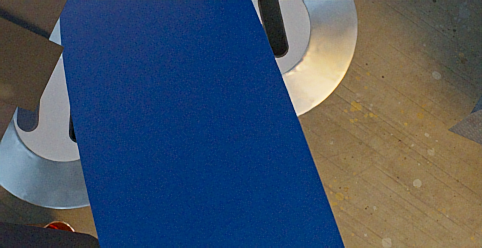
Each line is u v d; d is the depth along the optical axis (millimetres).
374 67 435
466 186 427
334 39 381
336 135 431
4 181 385
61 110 384
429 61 435
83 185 382
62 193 383
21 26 62
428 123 431
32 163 382
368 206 427
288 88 386
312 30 379
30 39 62
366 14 438
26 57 62
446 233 425
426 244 424
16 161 383
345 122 432
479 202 426
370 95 433
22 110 382
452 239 424
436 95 433
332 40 381
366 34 437
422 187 428
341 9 379
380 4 439
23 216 429
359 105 433
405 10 438
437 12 438
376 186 428
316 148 431
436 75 434
